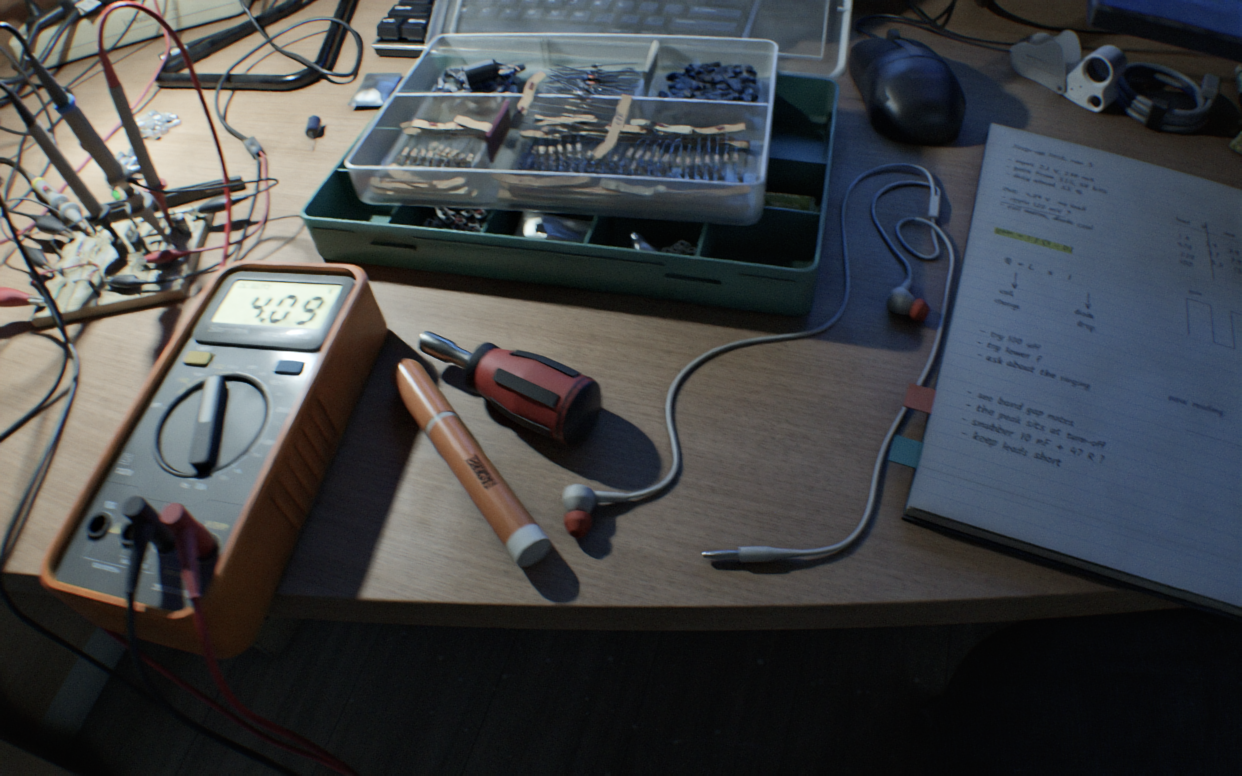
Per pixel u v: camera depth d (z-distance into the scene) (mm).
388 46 599
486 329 409
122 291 443
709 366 382
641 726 975
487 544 330
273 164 527
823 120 499
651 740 963
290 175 516
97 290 437
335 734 989
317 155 528
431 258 428
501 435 365
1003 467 322
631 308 410
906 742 930
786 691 988
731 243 427
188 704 1020
